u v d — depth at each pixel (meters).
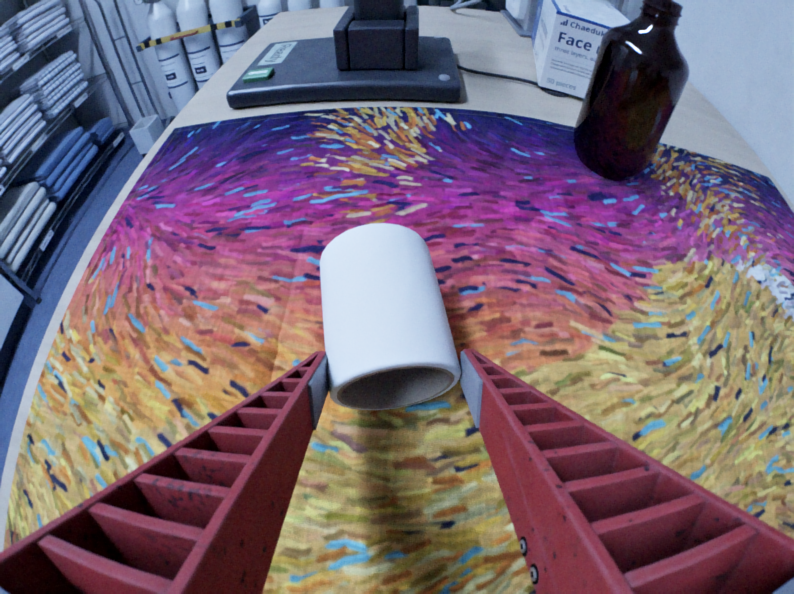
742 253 0.207
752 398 0.141
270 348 0.170
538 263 0.197
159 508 0.053
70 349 0.166
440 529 0.128
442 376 0.144
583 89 0.298
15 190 1.140
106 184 1.625
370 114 0.279
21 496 0.117
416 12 0.282
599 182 0.228
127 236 0.213
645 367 0.161
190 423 0.149
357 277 0.133
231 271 0.194
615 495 0.052
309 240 0.205
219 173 0.243
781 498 0.114
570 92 0.305
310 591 0.114
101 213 1.494
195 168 0.248
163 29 1.173
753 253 0.207
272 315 0.180
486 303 0.183
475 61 0.350
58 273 1.296
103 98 1.576
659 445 0.137
